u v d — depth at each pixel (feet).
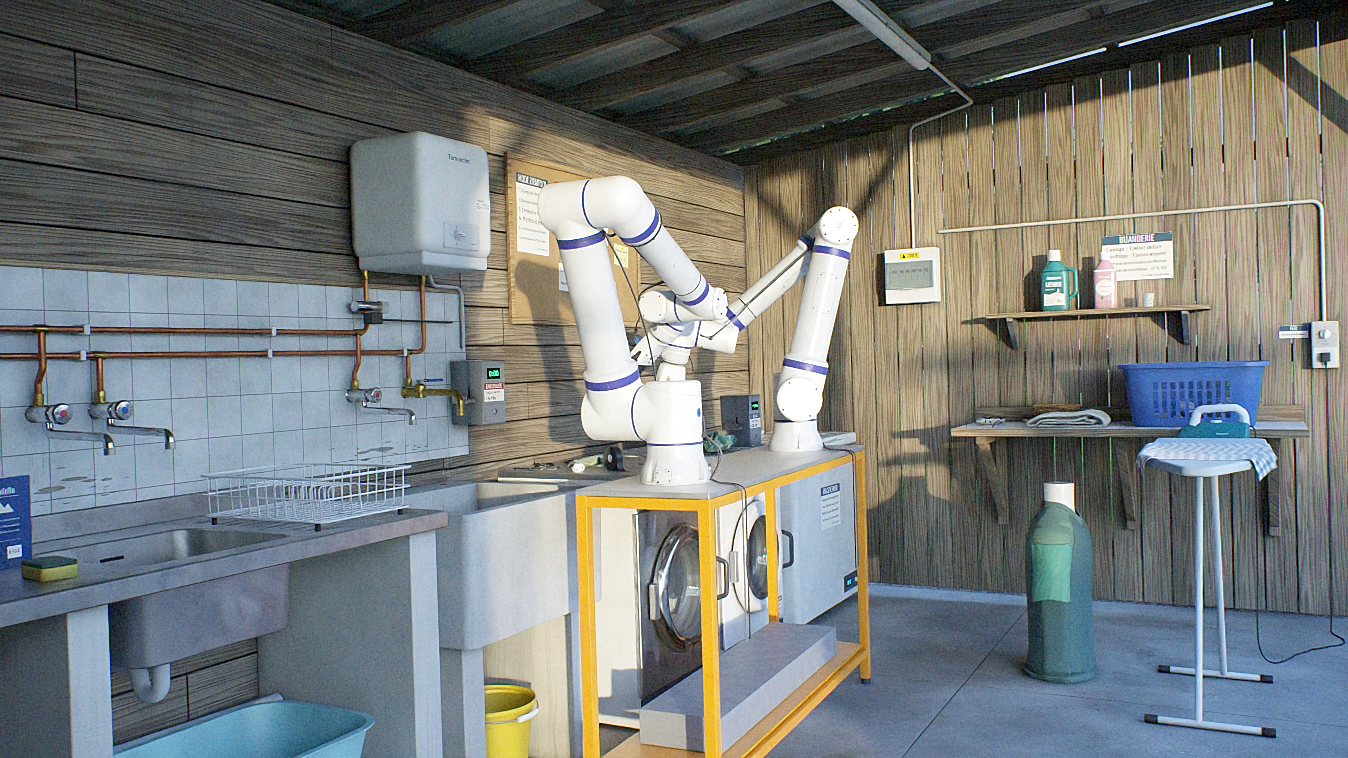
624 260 15.775
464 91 12.904
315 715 9.166
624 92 14.899
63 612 6.246
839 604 17.953
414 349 11.797
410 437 11.711
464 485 11.791
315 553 7.927
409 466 9.125
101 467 8.566
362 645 9.284
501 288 13.246
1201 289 16.233
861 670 13.577
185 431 9.247
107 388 8.626
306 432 10.427
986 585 17.815
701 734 9.991
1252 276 15.917
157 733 8.689
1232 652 14.471
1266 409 15.819
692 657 13.061
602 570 12.192
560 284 14.300
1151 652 14.587
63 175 8.380
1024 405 17.466
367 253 10.865
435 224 10.636
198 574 7.048
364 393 10.780
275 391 10.108
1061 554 13.055
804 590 16.199
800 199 19.163
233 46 9.811
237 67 9.845
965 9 14.961
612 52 14.683
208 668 9.437
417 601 9.077
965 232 17.838
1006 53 16.236
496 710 11.132
